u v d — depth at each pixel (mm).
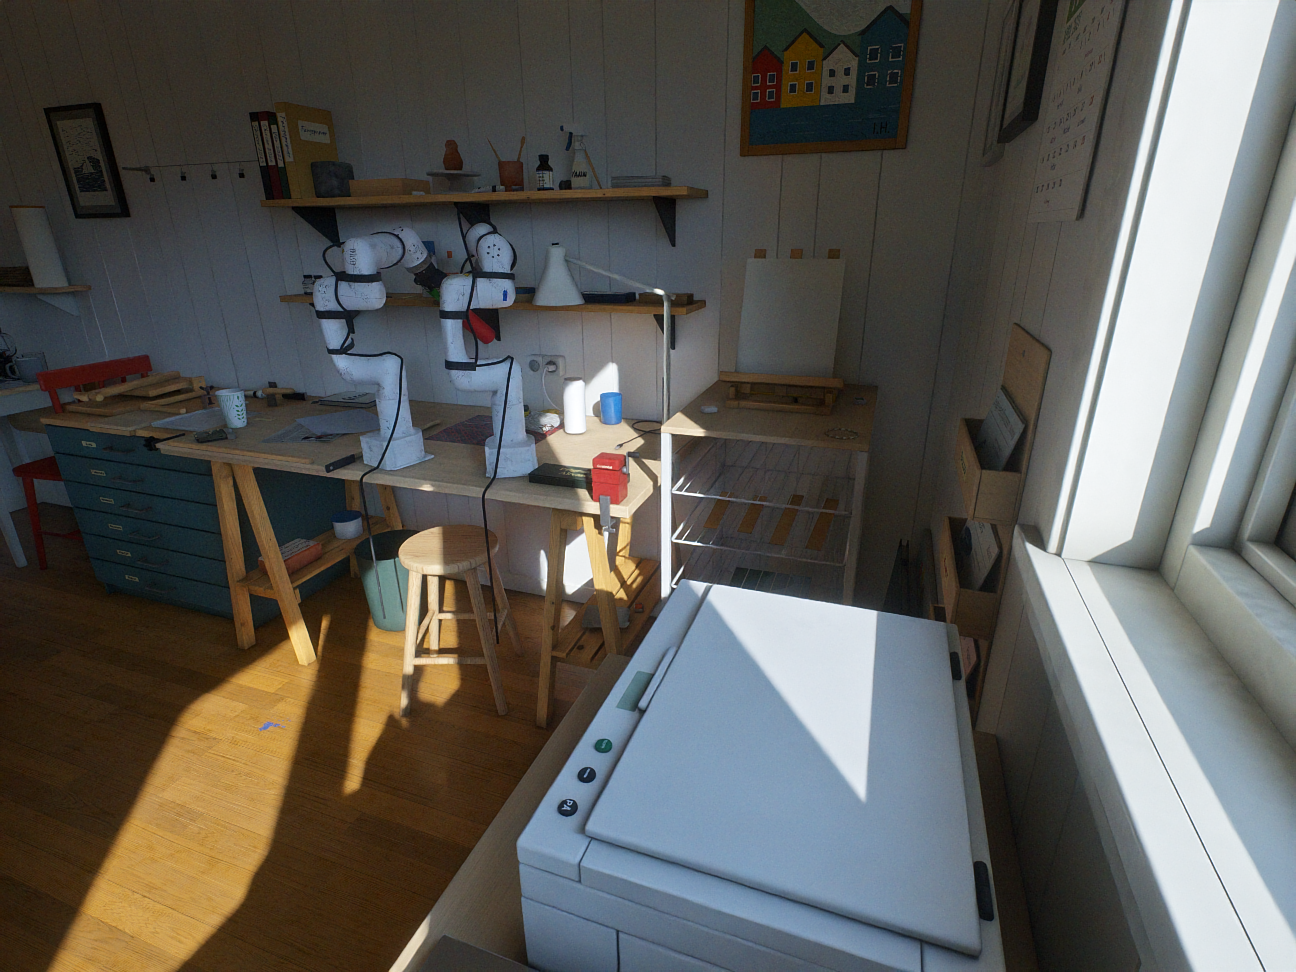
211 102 2319
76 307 2899
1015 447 860
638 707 614
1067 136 769
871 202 1728
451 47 1967
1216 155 489
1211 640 494
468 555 1823
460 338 1572
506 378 1602
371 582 2249
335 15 2057
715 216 1872
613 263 2019
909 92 1603
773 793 512
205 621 2398
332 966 1262
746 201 1831
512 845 657
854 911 425
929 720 586
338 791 1660
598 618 1862
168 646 2254
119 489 2316
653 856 475
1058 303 750
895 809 497
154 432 2138
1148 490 577
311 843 1518
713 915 441
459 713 1925
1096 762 401
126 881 1433
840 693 622
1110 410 567
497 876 625
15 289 2745
